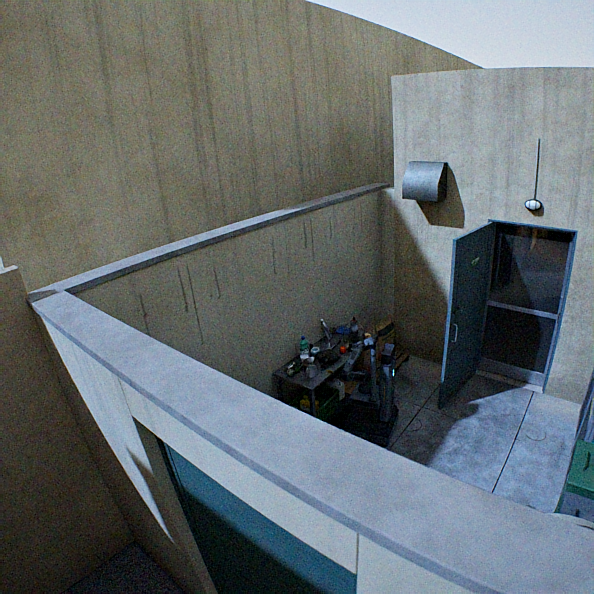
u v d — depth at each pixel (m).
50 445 2.460
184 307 3.058
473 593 0.649
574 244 3.710
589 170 3.360
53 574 2.568
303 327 4.323
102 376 1.650
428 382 5.009
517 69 3.439
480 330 4.735
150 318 2.839
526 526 0.686
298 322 4.235
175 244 3.014
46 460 2.448
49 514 2.505
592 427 2.640
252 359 3.792
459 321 4.175
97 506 2.822
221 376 1.311
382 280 5.519
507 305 4.575
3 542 2.238
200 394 1.226
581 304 3.860
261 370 3.927
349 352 4.278
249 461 0.973
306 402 4.193
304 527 0.968
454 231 4.579
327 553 0.947
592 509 2.051
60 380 2.422
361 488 0.845
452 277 3.823
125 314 2.674
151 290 2.800
